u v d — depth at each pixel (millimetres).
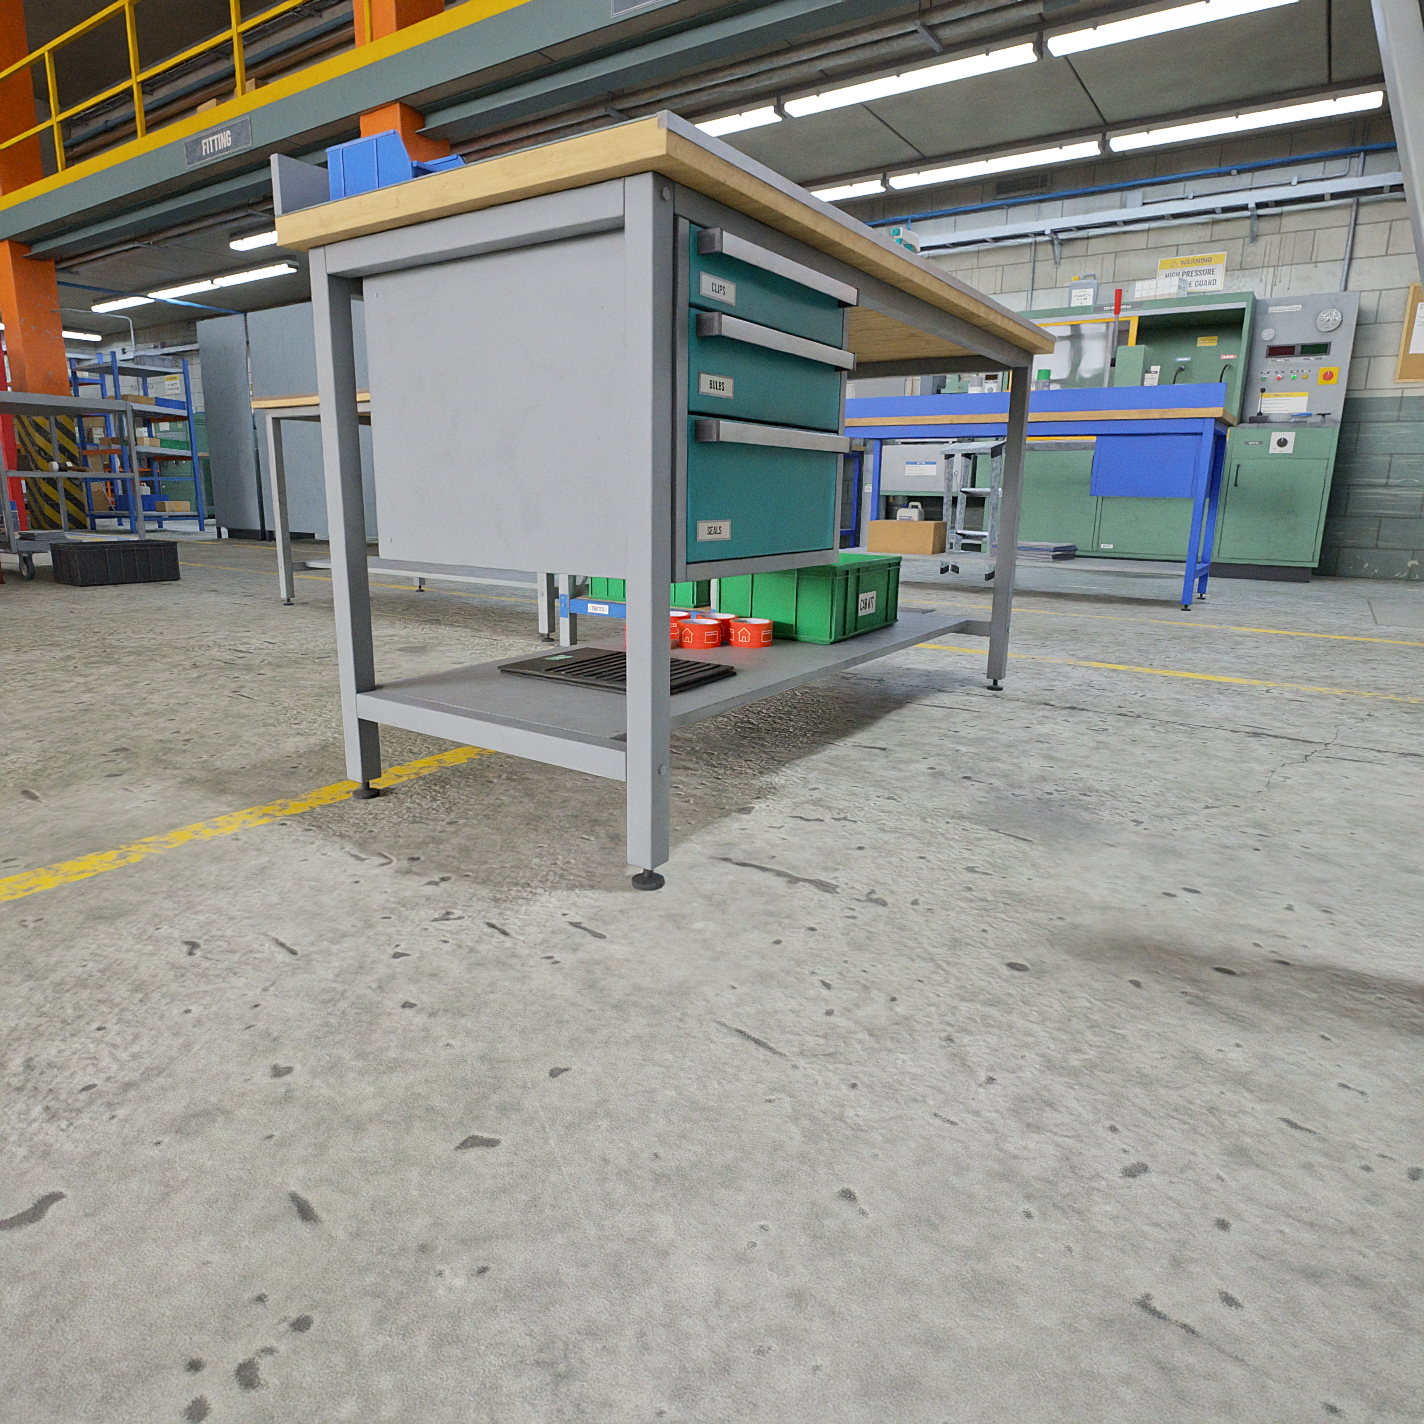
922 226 7173
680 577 1114
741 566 1228
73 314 12867
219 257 9536
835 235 1246
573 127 5678
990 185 6840
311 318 7158
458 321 1235
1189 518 5836
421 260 1224
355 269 1279
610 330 1097
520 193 1065
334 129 6051
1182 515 5855
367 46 5637
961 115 5688
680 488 1090
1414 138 834
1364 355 5776
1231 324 6128
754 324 1121
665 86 5104
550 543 1212
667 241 1014
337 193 1279
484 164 1068
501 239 1116
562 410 1160
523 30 4932
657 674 1111
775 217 1146
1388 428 5773
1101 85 5227
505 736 1266
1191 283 6229
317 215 1251
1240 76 5072
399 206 1159
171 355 13322
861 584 2067
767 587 2022
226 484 8250
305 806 1455
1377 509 5878
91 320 13339
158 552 4674
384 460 1371
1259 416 5606
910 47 4822
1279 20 4460
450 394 1268
